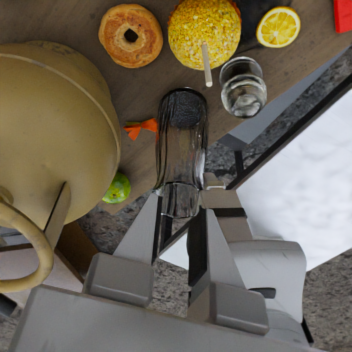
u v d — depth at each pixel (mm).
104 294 87
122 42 465
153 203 118
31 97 359
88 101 404
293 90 1281
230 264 108
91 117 398
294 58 483
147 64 512
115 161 453
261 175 753
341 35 456
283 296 250
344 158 699
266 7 442
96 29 484
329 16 442
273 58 486
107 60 514
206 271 106
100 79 525
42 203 406
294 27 451
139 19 441
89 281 88
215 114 559
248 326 92
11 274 2054
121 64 486
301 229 861
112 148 434
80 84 403
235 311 93
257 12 447
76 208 435
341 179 737
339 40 461
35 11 475
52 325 69
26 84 362
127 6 438
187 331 76
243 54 487
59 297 73
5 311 682
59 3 465
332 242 882
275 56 484
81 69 433
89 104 403
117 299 88
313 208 806
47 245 331
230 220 332
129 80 533
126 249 100
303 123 677
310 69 492
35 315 69
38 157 369
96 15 471
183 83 527
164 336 74
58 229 374
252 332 93
